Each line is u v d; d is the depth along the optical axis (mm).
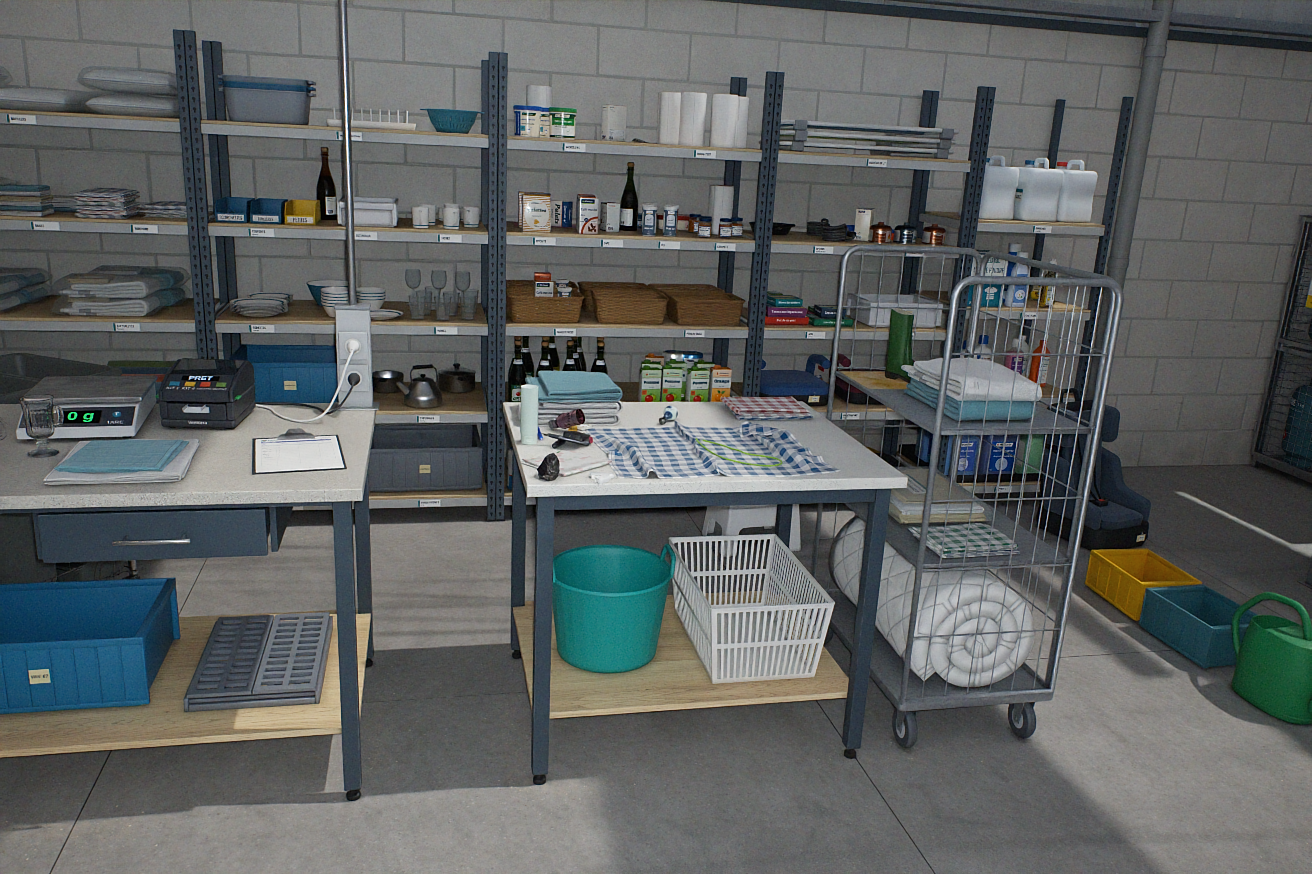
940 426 2868
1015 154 5588
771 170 4697
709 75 5124
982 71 5418
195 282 4310
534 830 2744
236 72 4673
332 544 4524
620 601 3058
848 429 5843
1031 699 3210
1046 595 4396
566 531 4816
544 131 4635
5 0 4407
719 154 4628
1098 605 4325
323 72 4749
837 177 5412
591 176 5141
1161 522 5373
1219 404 6338
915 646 3118
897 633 3234
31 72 4502
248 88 4215
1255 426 6405
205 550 2538
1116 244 5767
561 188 5126
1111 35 5514
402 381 5012
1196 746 3312
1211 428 6376
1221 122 5797
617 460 2872
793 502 2852
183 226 4241
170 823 2695
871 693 3527
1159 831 2879
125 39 4542
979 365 3204
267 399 4563
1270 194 5996
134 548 2499
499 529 4796
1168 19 5426
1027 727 3248
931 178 5526
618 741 3168
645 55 5031
